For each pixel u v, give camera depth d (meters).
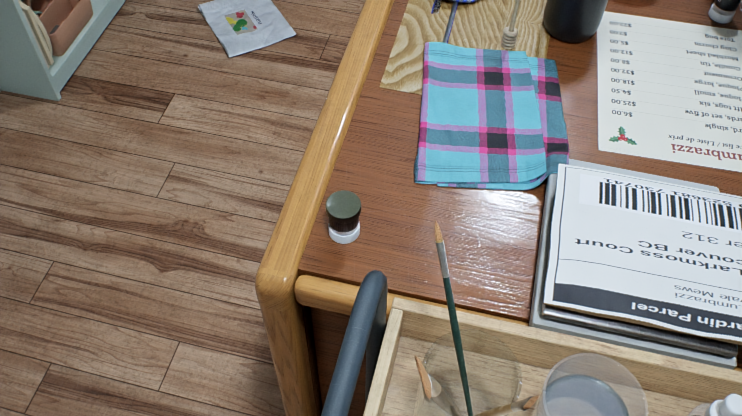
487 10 1.037
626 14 1.038
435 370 0.627
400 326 0.659
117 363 1.489
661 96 0.937
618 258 0.696
